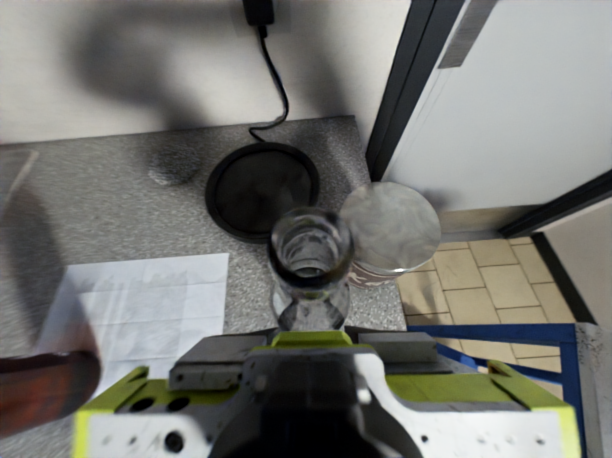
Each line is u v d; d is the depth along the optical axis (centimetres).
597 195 82.6
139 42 30.9
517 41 39.0
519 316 106.6
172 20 29.0
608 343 26.7
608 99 51.2
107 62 32.9
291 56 33.8
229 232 31.2
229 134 42.7
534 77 45.2
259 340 12.2
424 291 113.4
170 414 8.5
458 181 78.2
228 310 28.9
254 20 27.6
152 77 35.2
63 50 31.2
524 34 38.1
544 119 55.3
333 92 39.4
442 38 32.4
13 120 40.3
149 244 33.5
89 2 27.0
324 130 42.0
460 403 8.5
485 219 110.6
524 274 114.8
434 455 8.0
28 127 41.7
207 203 33.6
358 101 41.4
